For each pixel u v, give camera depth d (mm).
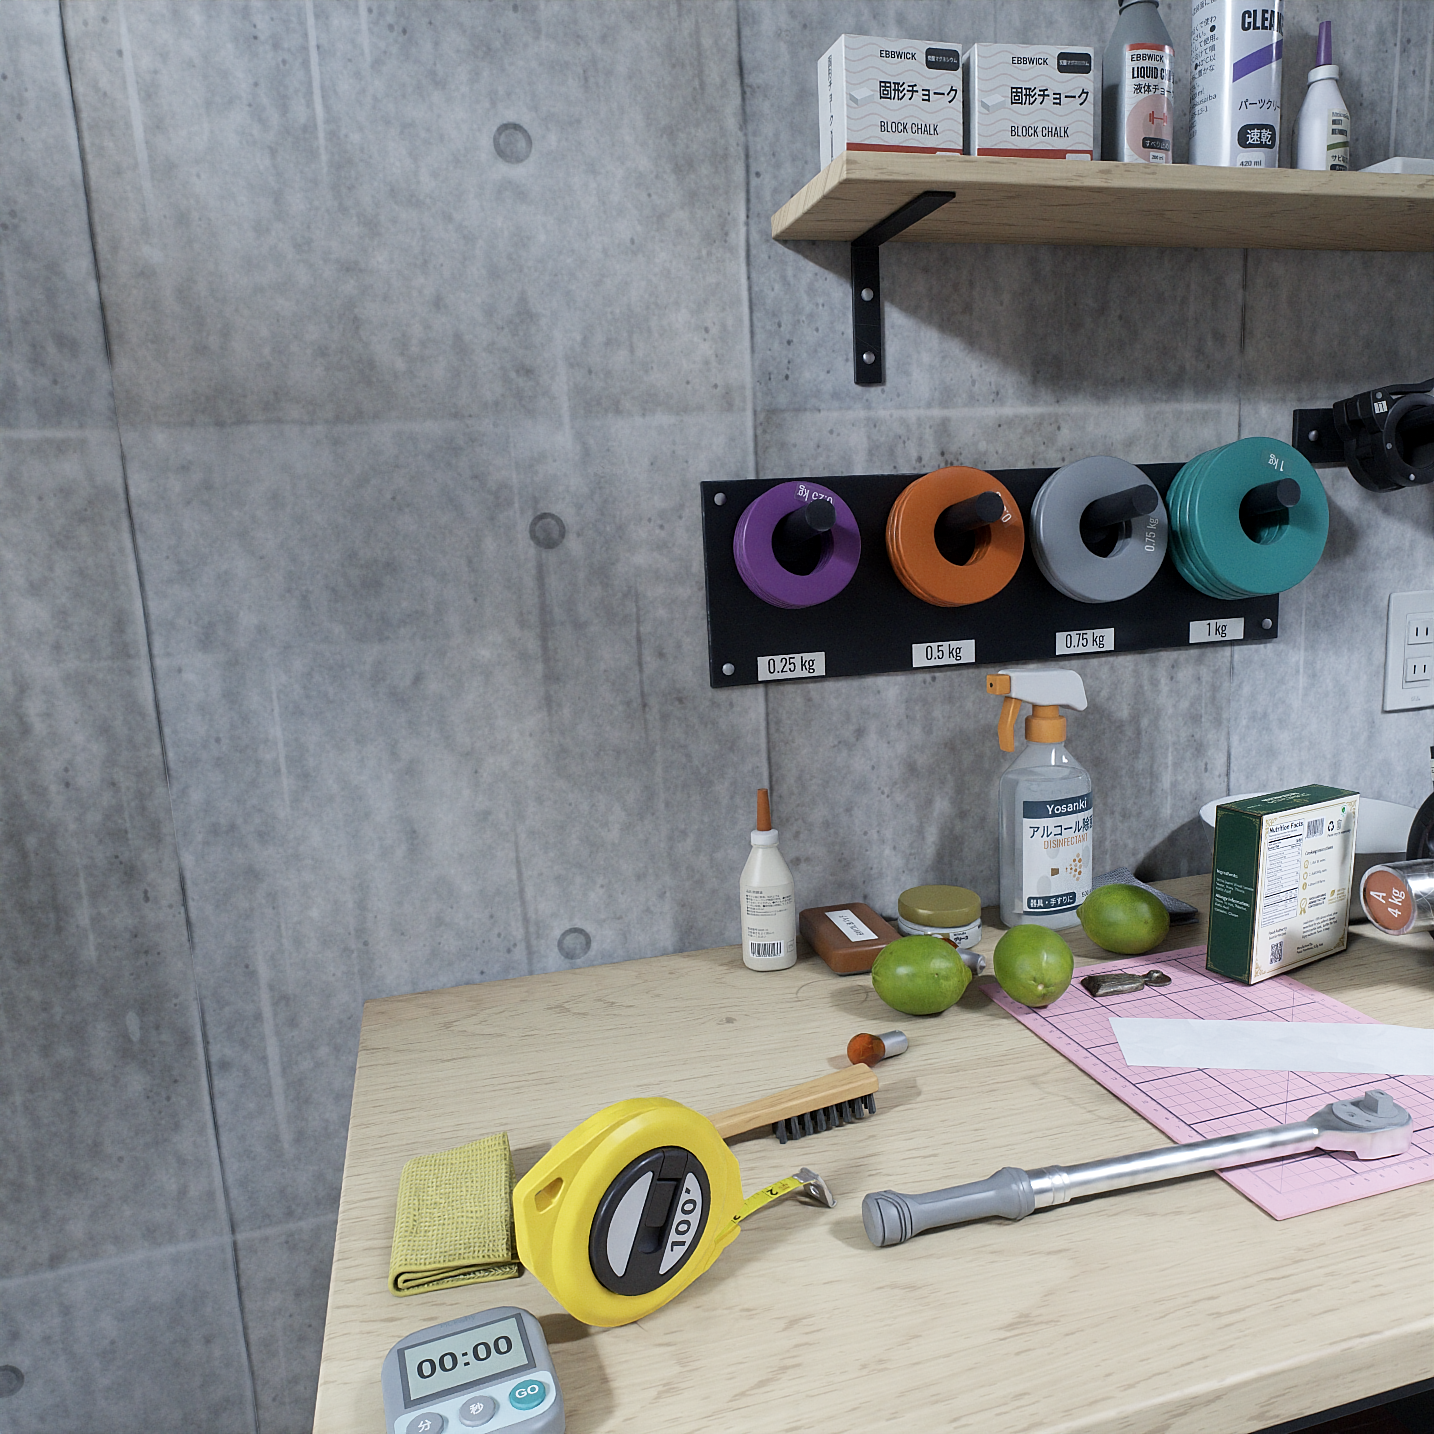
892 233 858
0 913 805
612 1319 490
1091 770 1033
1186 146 960
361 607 838
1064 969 772
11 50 726
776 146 867
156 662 807
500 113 811
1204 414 1006
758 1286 524
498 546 858
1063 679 924
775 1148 639
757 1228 567
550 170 826
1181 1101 661
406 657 853
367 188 795
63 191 746
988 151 804
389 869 875
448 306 822
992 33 899
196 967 847
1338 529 1065
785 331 892
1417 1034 729
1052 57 802
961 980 782
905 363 923
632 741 911
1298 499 939
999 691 905
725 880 953
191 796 827
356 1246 568
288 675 832
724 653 914
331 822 857
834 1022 794
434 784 874
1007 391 951
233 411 794
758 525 865
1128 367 979
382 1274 546
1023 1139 635
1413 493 1082
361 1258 559
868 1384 462
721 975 886
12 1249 844
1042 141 811
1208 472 952
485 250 823
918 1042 758
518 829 897
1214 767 1070
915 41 780
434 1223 564
